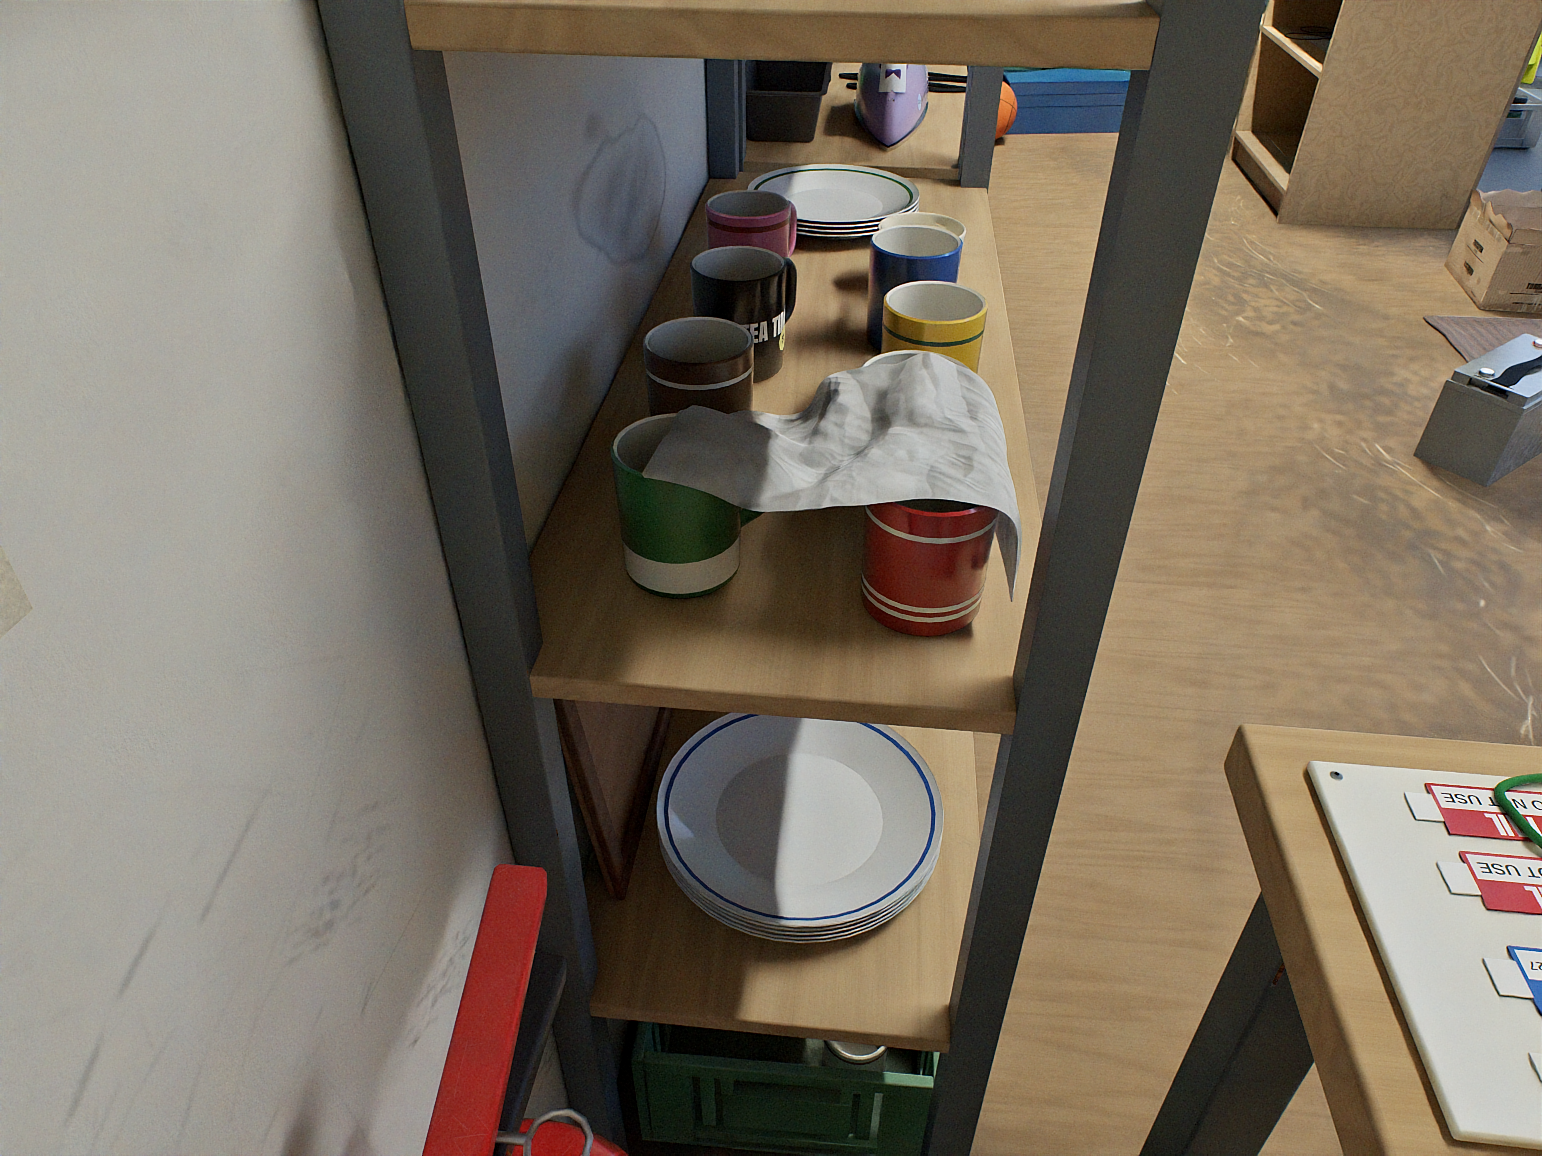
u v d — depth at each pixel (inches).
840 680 25.02
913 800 38.49
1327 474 95.44
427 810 23.28
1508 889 18.28
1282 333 118.51
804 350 38.82
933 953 35.24
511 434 27.07
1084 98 176.83
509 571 23.17
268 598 16.42
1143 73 16.25
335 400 18.06
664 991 34.14
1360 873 18.59
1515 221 129.38
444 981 25.03
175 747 14.42
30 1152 12.35
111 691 13.11
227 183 14.73
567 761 32.63
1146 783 66.81
